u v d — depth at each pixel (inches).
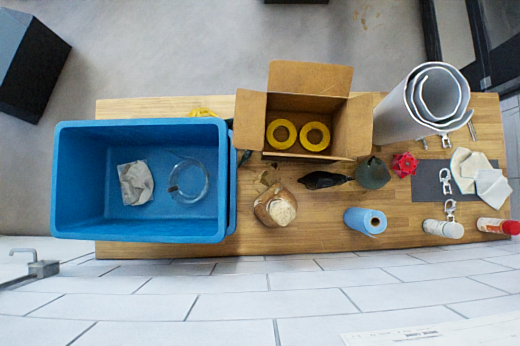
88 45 93.14
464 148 56.35
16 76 75.45
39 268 39.51
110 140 46.08
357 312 27.13
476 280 33.29
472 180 55.77
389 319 25.01
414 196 55.71
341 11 96.25
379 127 47.76
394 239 55.01
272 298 31.98
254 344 21.91
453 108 37.75
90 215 45.41
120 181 47.09
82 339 22.27
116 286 37.17
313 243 54.58
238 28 94.80
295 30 95.23
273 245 54.37
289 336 23.02
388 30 96.12
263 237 54.44
